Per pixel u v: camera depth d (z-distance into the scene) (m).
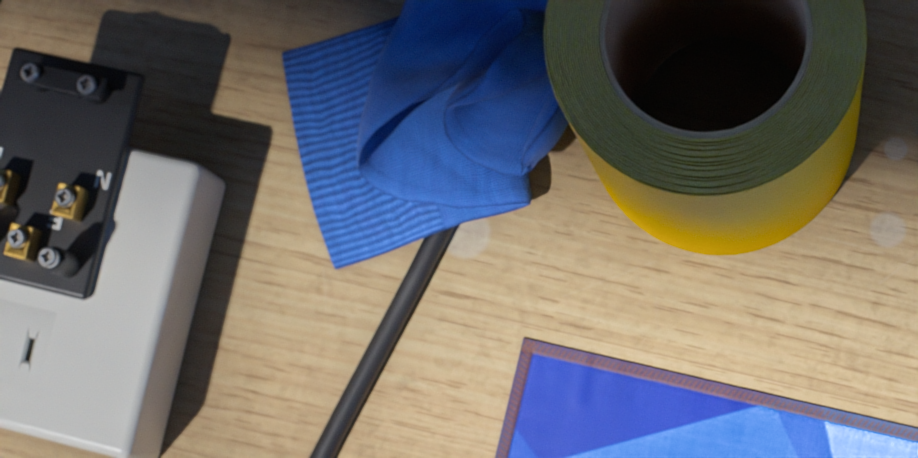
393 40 0.676
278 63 0.691
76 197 0.639
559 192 0.687
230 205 0.687
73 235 0.648
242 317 0.684
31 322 0.650
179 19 0.692
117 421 0.648
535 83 0.677
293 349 0.683
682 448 0.680
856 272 0.686
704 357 0.683
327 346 0.684
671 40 0.675
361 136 0.670
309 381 0.683
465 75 0.664
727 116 0.689
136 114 0.689
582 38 0.574
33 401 0.648
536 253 0.686
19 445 0.681
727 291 0.685
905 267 0.686
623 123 0.572
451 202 0.676
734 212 0.603
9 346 0.649
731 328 0.684
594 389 0.682
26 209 0.648
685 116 0.689
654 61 0.680
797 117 0.574
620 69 0.622
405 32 0.674
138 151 0.655
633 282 0.685
